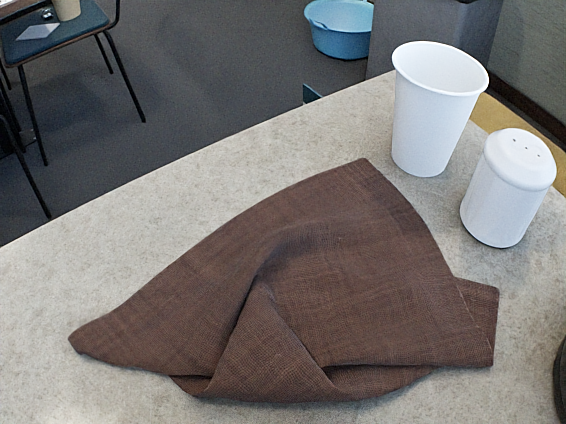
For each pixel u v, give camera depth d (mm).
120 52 2204
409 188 338
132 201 335
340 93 416
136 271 295
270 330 239
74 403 235
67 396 238
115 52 1524
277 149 367
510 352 249
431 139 311
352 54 2033
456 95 271
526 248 299
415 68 328
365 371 240
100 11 1537
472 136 377
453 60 316
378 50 1640
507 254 296
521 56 1724
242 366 228
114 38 2316
